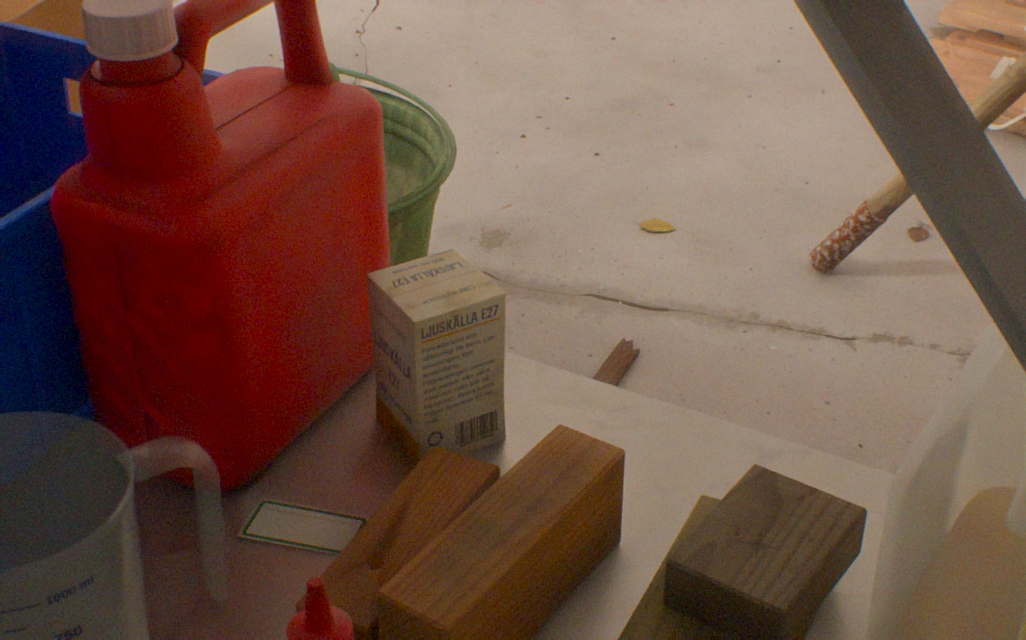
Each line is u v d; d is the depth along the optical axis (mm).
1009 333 260
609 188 1855
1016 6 2127
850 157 1922
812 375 1538
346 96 960
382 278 939
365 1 2340
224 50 2188
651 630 818
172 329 872
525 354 1568
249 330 897
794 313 1630
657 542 908
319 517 925
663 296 1657
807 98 2061
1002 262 261
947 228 256
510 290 1667
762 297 1656
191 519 924
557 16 2292
